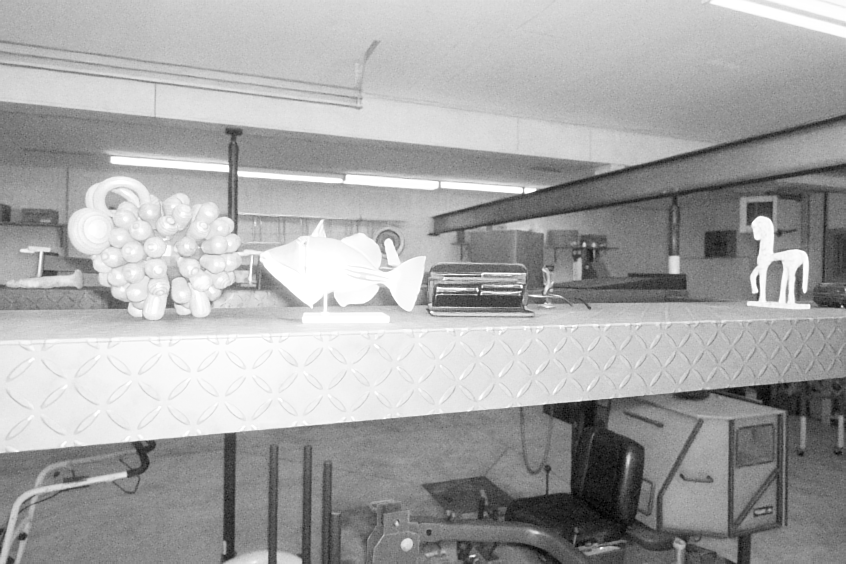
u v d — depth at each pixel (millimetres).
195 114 3256
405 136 3735
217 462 5220
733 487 2523
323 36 2759
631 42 2788
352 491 4569
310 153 5509
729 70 3152
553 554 1518
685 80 3322
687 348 883
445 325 768
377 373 695
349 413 682
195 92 3256
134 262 753
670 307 1259
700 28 2621
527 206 5670
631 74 3233
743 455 2575
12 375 556
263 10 2490
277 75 3318
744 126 4329
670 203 9029
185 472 4953
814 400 6999
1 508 4170
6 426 554
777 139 3143
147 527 3890
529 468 3226
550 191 5281
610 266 9315
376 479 4839
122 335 610
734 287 8534
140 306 804
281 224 7337
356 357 685
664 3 2384
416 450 5639
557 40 2774
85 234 741
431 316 922
